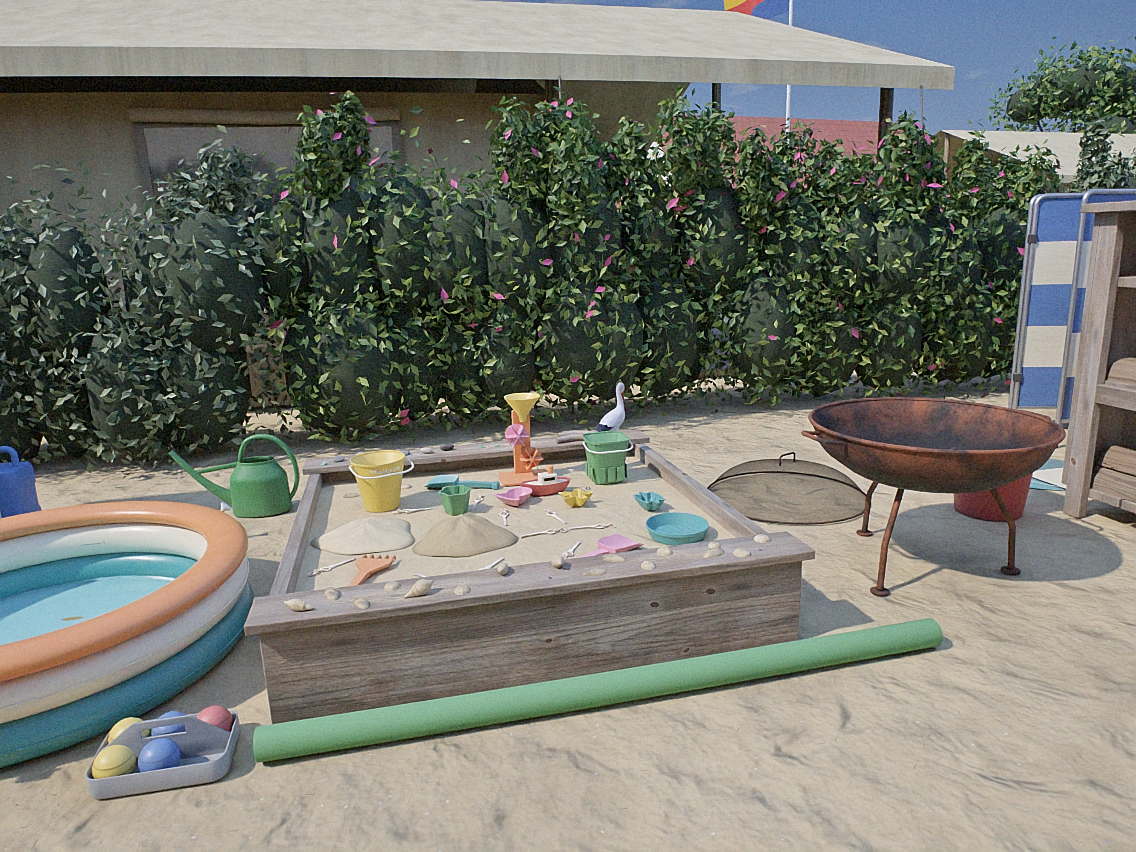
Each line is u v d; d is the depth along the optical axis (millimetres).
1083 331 2367
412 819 1243
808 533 2419
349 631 1495
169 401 3249
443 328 3741
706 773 1332
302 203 3522
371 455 2323
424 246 3499
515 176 3494
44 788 1339
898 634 1661
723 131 3907
